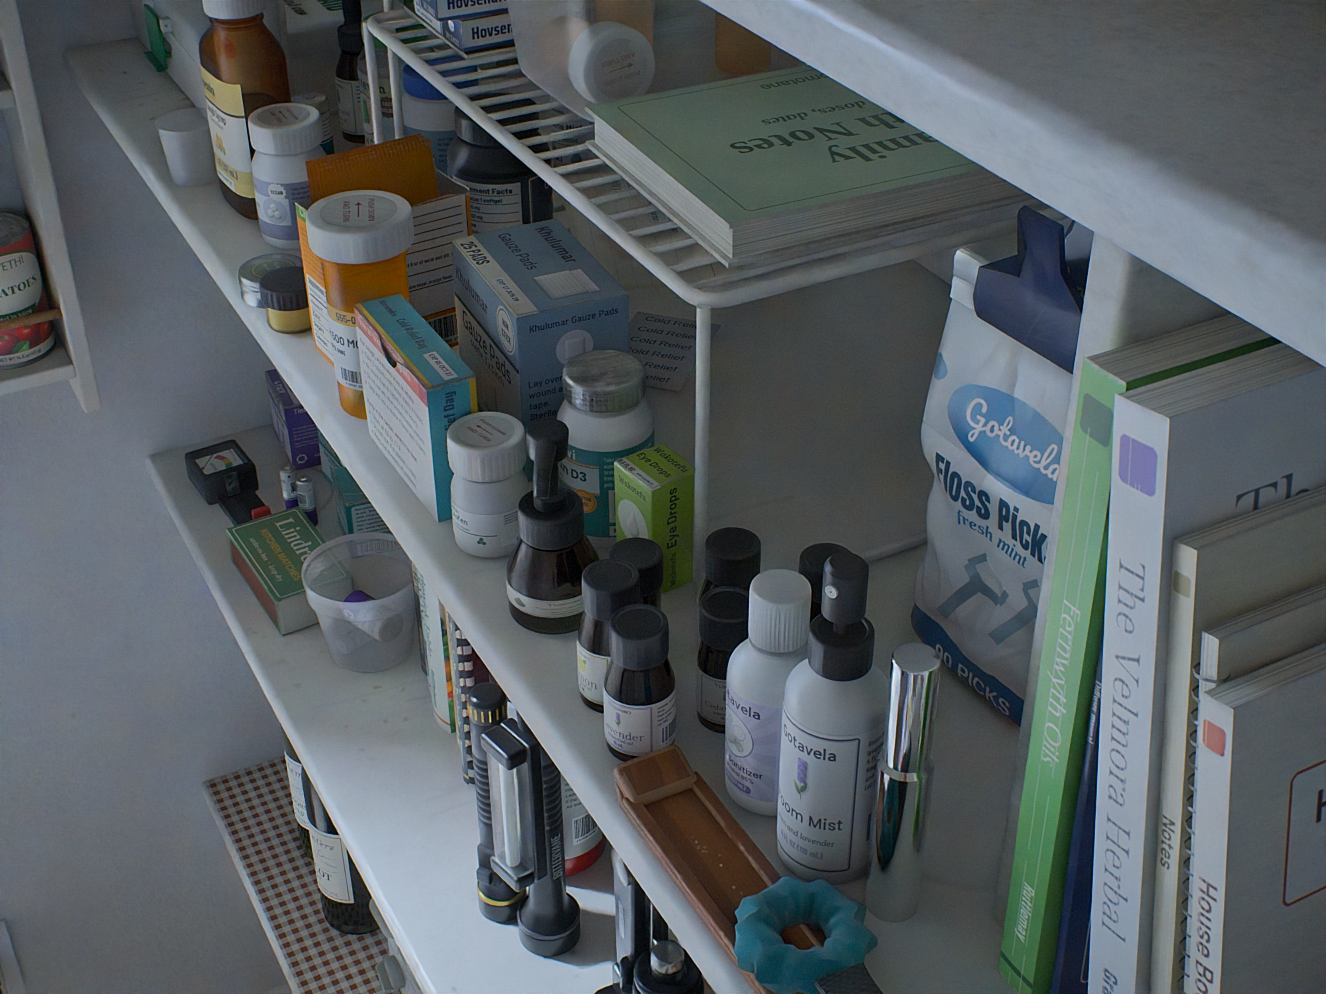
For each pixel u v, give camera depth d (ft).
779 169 2.496
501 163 3.228
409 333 2.821
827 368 3.232
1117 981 1.793
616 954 3.744
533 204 3.292
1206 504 1.555
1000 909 2.092
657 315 3.369
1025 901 1.952
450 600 2.682
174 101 4.350
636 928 3.425
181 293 5.180
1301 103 1.123
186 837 6.237
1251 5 1.282
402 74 3.979
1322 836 1.632
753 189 2.439
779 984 1.971
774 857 2.207
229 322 5.302
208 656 5.887
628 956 3.487
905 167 2.500
